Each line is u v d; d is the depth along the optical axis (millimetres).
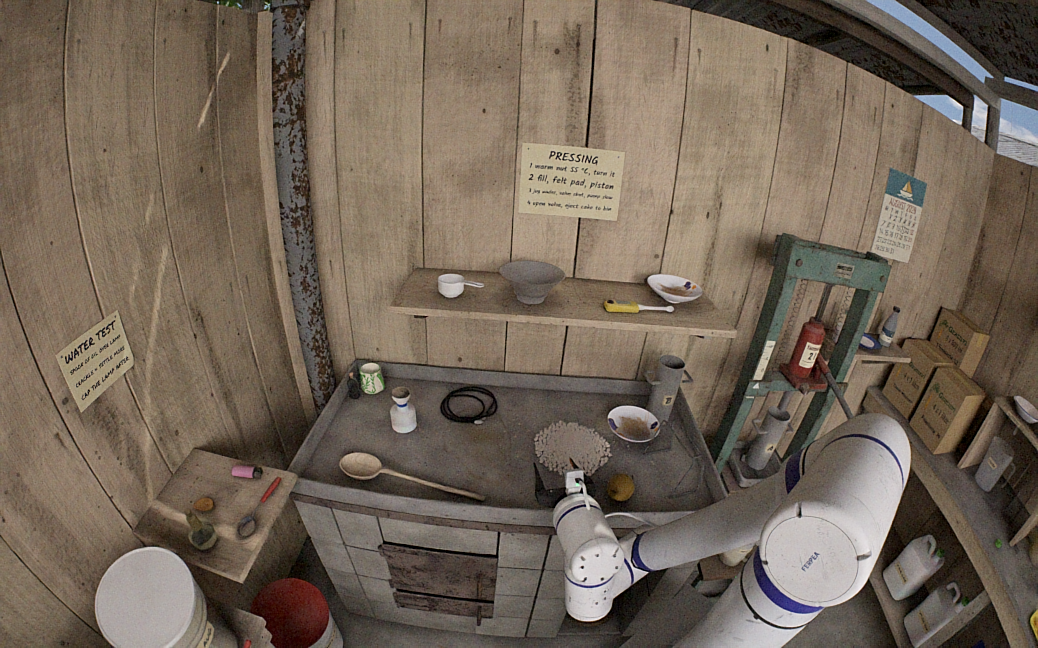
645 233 1312
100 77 531
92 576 553
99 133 583
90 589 533
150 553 608
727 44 993
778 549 296
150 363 856
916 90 1344
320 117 1199
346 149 1249
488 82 1131
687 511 998
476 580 1185
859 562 222
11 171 372
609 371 1565
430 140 1225
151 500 821
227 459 1011
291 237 1216
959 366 1109
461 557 1122
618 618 1482
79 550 536
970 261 1152
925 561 994
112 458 701
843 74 955
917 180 1057
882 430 324
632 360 1536
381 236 1383
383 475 1164
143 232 794
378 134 1223
